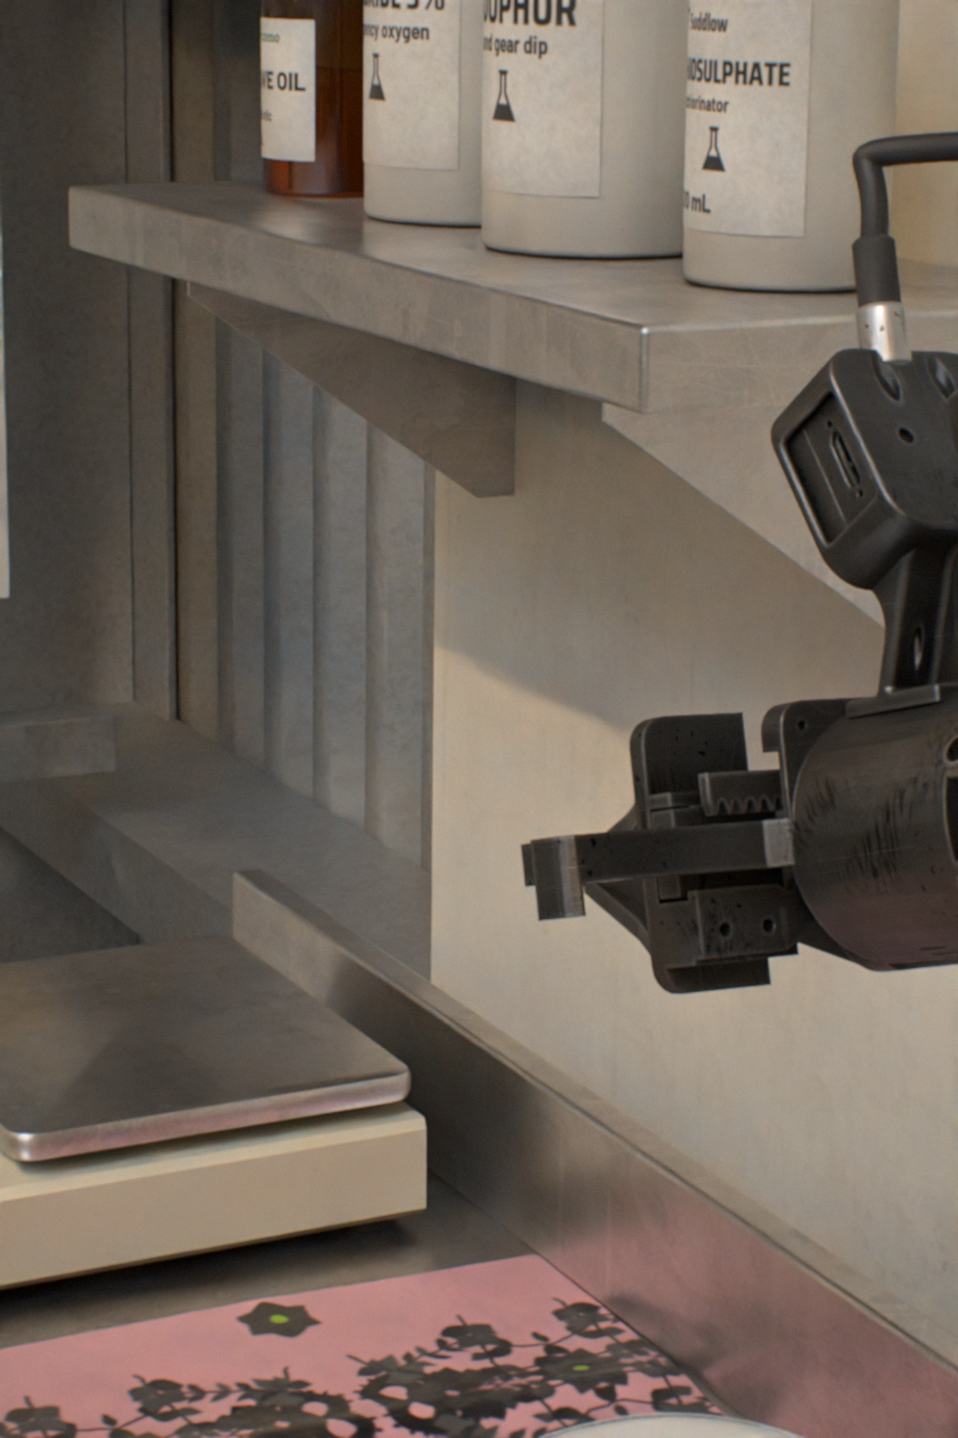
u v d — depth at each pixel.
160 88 2.397
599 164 1.258
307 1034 1.486
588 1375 1.306
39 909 2.576
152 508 2.496
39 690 2.535
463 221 1.383
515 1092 1.437
